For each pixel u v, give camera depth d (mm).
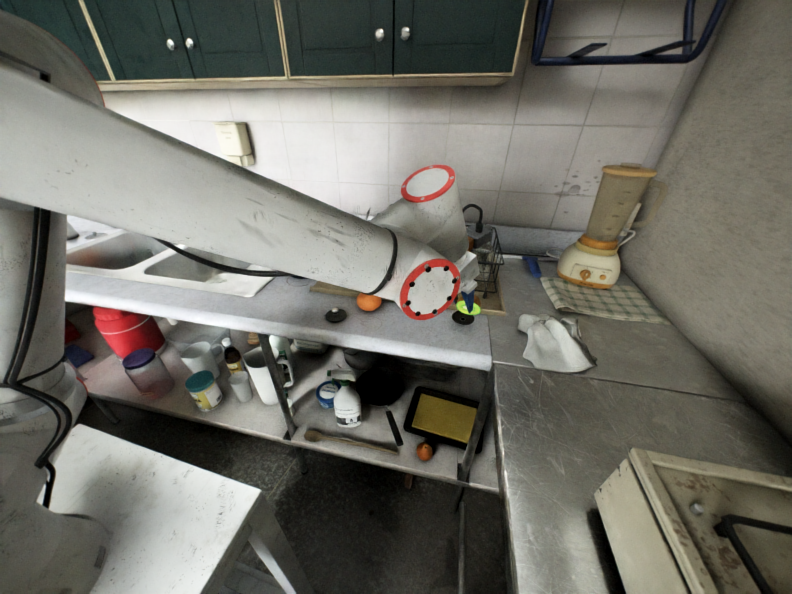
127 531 421
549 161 985
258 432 1128
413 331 746
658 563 288
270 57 729
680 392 592
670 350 690
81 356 1444
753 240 599
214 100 1122
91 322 1698
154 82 846
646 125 879
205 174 204
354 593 985
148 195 188
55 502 451
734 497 304
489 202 1099
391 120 1025
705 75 776
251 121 1135
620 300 861
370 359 1352
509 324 771
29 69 204
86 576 364
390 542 1101
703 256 713
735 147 665
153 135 192
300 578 696
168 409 1211
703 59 780
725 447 487
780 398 518
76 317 1738
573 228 1082
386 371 1347
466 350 688
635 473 339
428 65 668
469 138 1001
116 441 535
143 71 816
